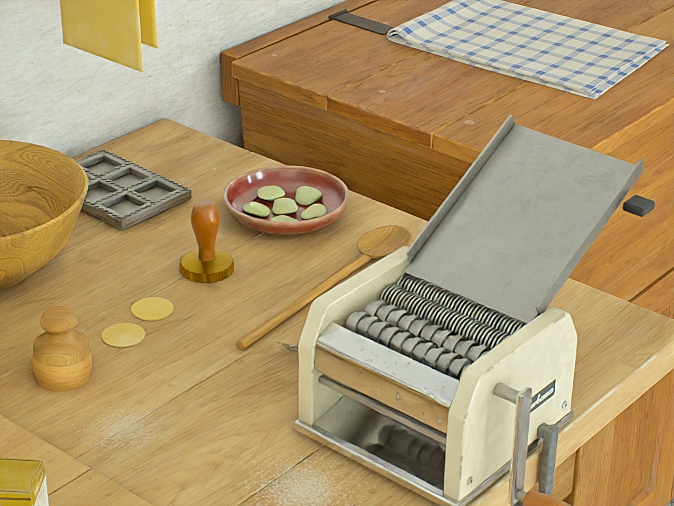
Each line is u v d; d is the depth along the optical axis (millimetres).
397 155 1985
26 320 1635
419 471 1389
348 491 1392
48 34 1879
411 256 1484
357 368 1385
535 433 1433
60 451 1402
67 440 1453
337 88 2025
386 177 2015
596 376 1557
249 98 2128
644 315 1659
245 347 1585
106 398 1513
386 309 1431
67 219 1638
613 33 2190
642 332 1629
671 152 2115
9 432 1426
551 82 2042
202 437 1460
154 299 1671
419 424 1371
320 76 2059
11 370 1553
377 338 1403
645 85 2046
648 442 2425
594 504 1726
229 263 1719
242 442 1454
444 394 1333
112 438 1457
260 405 1506
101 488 1357
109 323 1632
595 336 1621
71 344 1512
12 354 1578
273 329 1625
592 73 2061
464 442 1328
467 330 1411
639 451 2408
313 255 1763
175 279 1712
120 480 1402
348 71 2075
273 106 2102
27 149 1774
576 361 1580
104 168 1934
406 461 1401
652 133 2044
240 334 1616
